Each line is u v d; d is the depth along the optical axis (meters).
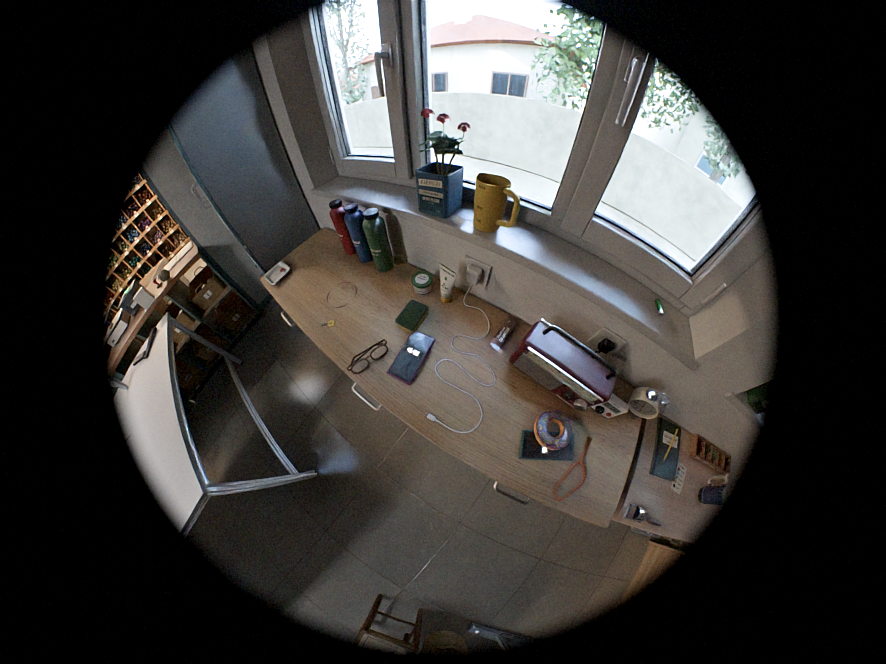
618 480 0.340
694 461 0.333
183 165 0.496
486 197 0.400
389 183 0.675
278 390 1.226
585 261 0.438
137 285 0.555
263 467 0.912
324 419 1.145
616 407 0.395
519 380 0.515
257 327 1.518
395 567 0.662
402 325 0.571
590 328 0.471
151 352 0.490
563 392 0.439
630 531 0.625
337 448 1.052
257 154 0.499
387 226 0.663
